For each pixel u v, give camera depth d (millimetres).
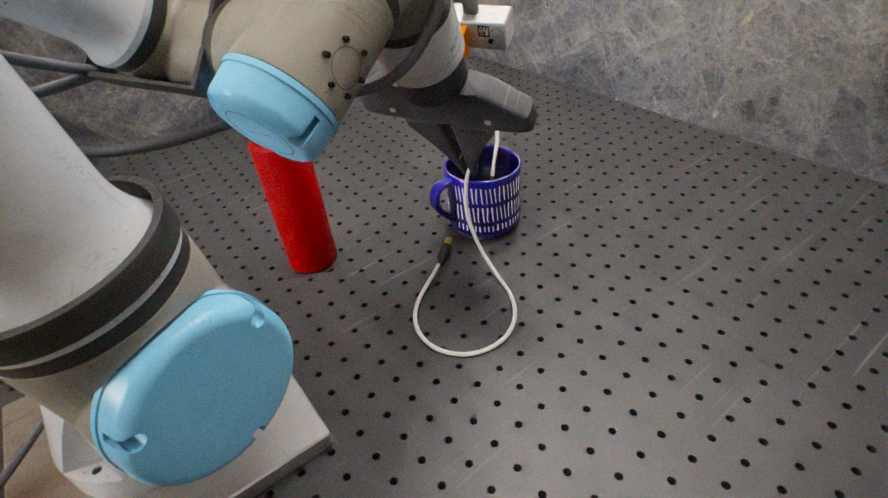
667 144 738
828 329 447
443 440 390
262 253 602
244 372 237
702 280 511
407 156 771
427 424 402
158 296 201
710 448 368
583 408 406
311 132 247
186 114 878
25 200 165
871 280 490
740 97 710
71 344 180
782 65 651
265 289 549
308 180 506
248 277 567
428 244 590
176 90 283
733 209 599
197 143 870
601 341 455
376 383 438
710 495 342
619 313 481
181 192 736
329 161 778
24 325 172
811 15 604
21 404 428
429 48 327
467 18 404
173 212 219
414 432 397
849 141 628
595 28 852
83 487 350
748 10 656
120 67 280
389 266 564
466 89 386
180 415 214
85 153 281
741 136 733
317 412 419
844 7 576
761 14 646
